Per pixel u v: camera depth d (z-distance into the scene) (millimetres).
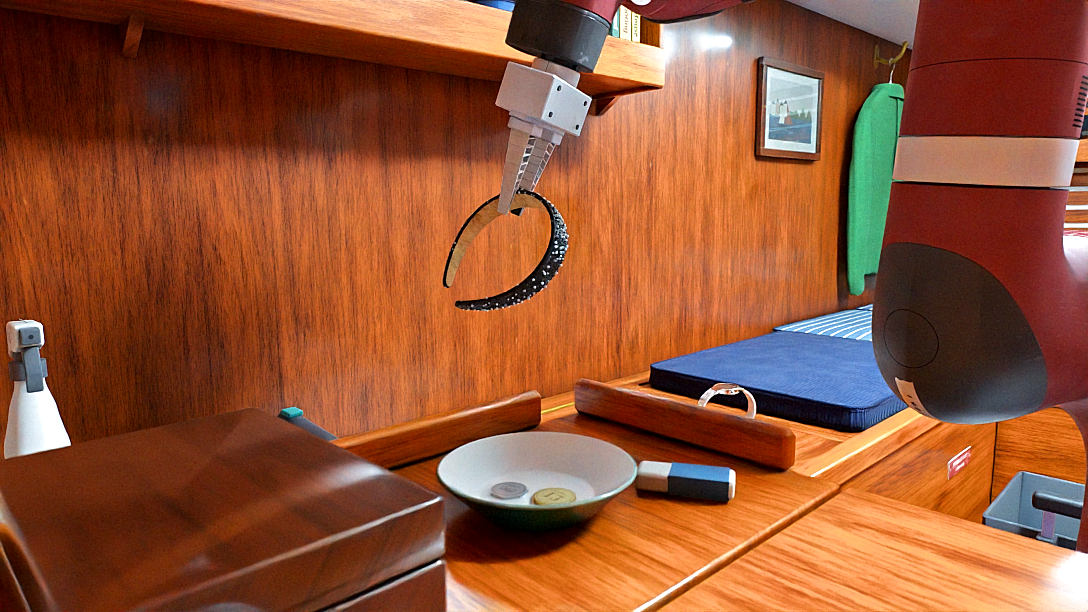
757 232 1860
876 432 1069
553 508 320
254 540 205
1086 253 513
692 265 1671
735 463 438
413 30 884
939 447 1258
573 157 1362
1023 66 420
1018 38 419
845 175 2187
